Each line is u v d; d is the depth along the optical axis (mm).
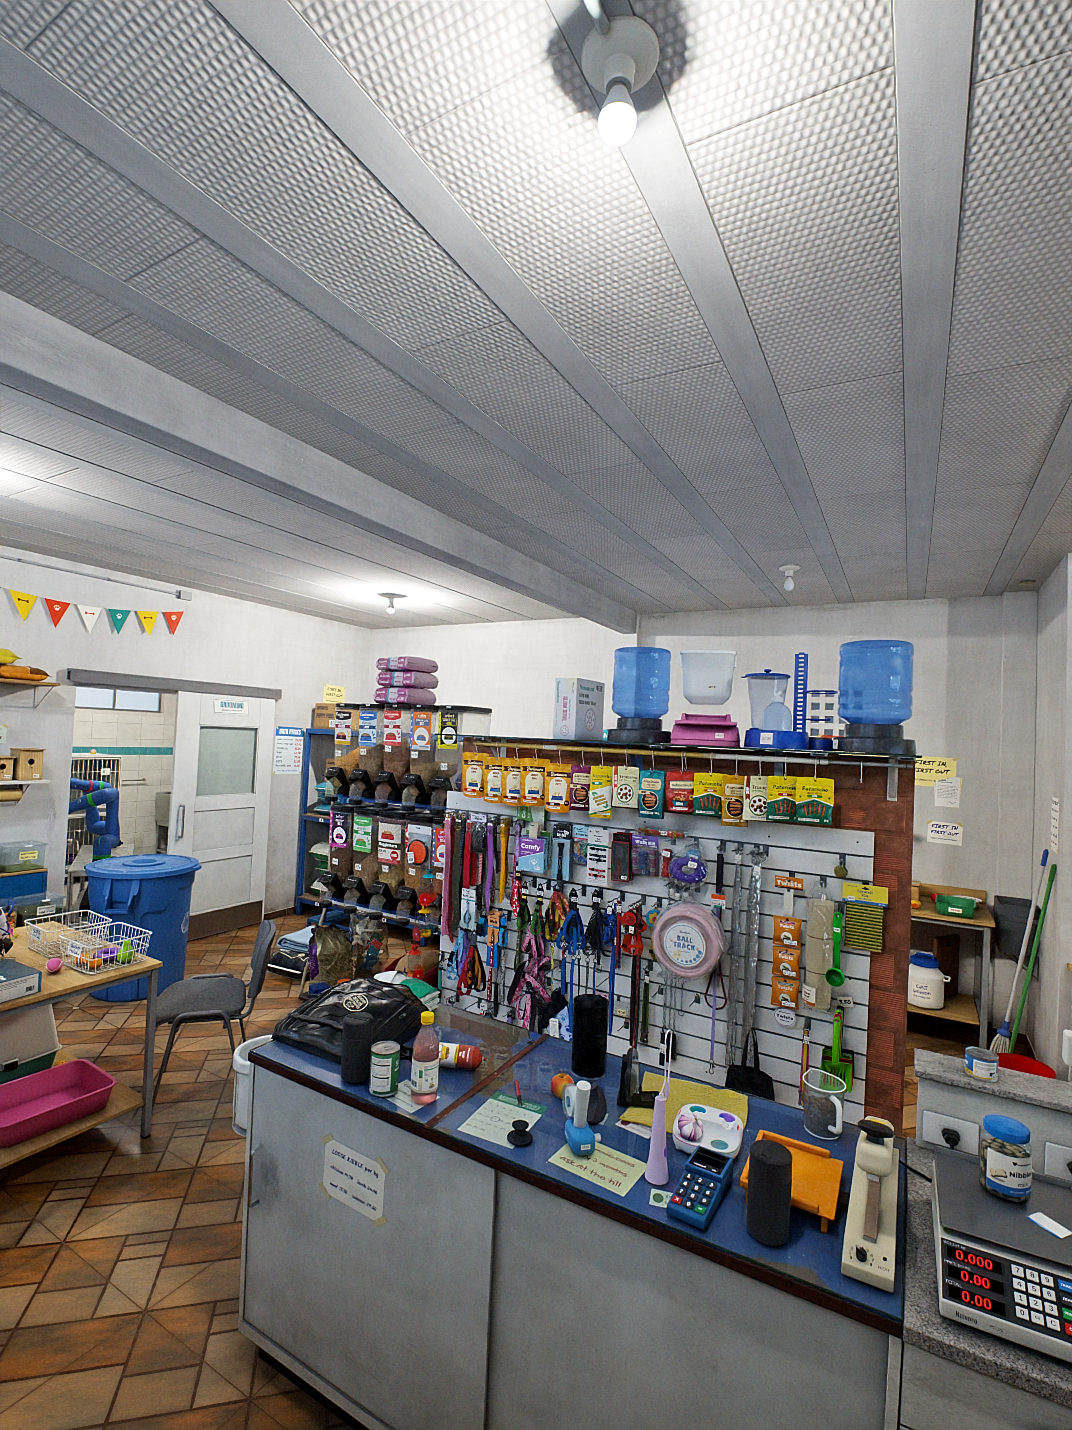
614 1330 1340
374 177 1317
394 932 6087
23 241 1521
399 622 6823
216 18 1017
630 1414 1314
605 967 3221
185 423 2160
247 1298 1867
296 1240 1780
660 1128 1410
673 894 3072
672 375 1999
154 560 4600
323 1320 1718
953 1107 1535
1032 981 4128
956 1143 1490
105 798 5630
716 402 2146
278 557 4382
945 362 1850
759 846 2890
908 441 2339
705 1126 1544
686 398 2130
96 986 2708
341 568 4626
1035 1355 1010
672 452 2536
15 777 4322
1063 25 964
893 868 2667
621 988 3174
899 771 2675
